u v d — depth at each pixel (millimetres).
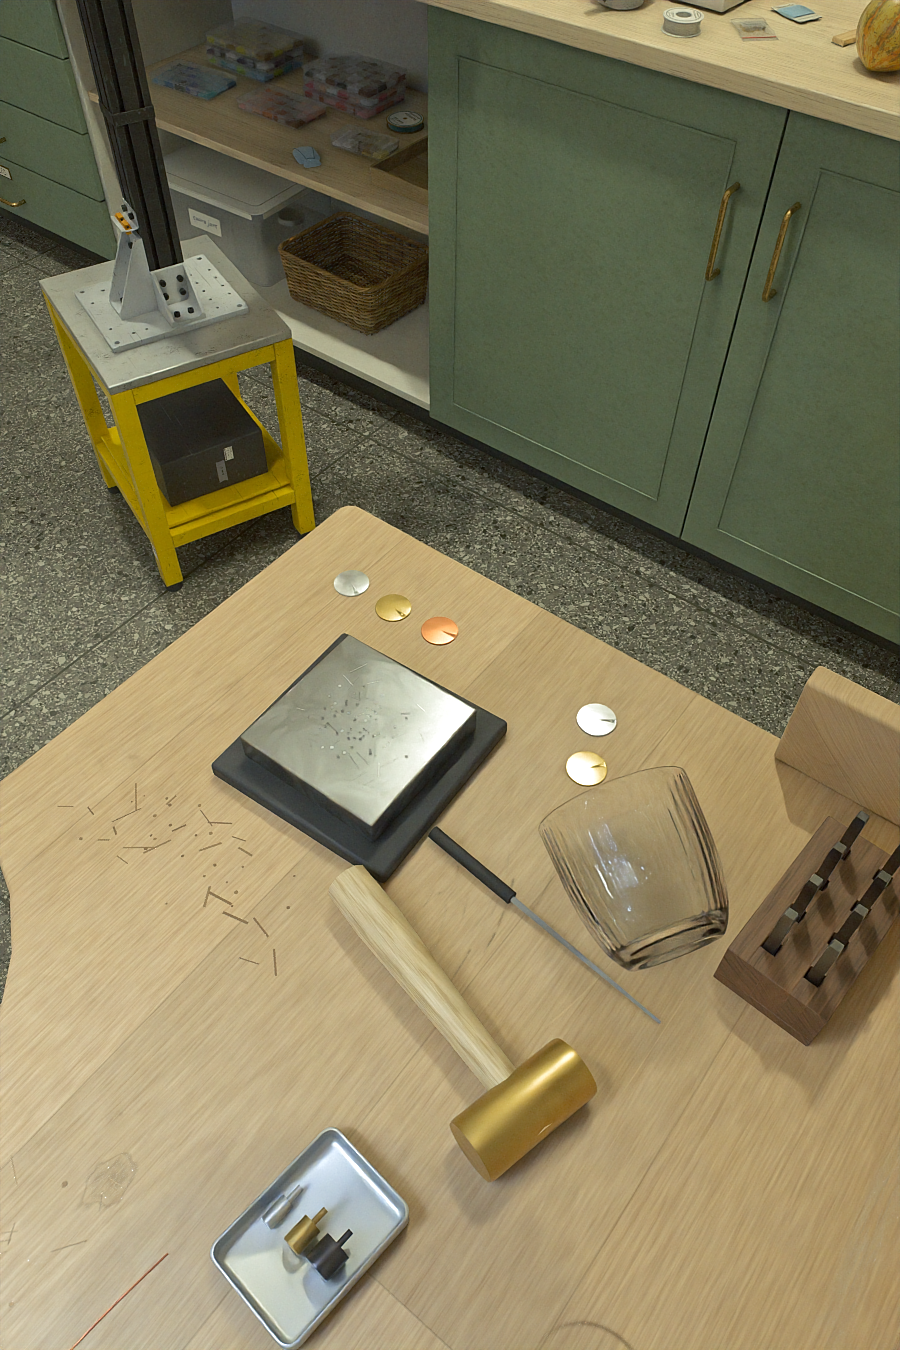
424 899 568
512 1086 476
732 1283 452
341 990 535
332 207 2652
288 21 2369
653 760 626
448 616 700
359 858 571
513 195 1691
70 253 2765
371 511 2123
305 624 695
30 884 573
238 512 1923
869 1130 492
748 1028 523
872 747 569
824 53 1364
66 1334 439
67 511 2120
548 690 660
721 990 536
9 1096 501
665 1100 501
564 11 1456
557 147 1585
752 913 563
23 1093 502
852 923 492
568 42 1451
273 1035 520
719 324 1602
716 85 1361
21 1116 495
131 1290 450
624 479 1933
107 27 1403
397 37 2215
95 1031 521
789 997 500
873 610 1761
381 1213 467
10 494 2153
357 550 741
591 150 1553
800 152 1365
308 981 538
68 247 2777
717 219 1458
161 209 1621
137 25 2276
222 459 1891
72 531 2083
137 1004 530
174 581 1956
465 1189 475
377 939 529
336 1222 465
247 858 583
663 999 532
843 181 1354
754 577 1980
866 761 579
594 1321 443
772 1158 484
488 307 1877
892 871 524
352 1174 477
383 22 2213
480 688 661
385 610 702
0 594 1972
